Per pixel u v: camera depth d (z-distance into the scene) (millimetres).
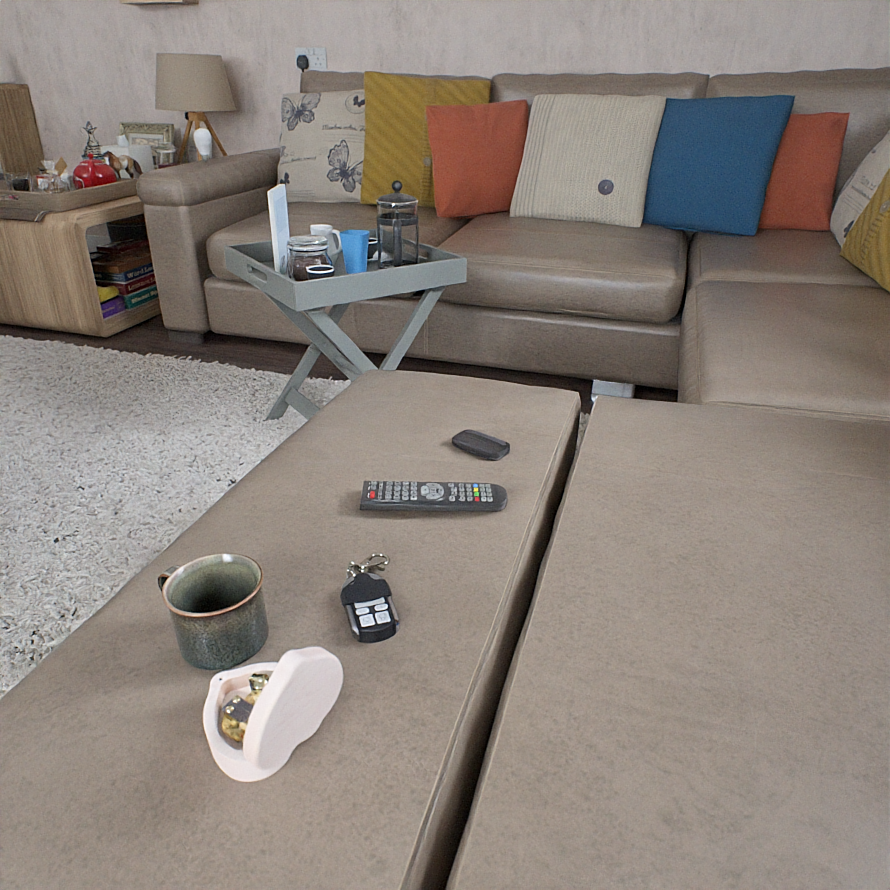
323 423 1065
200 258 2455
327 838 488
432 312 2258
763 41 2572
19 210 2457
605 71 2763
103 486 1657
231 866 472
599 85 2507
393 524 823
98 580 1356
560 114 2422
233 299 2461
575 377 2235
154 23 3208
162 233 2401
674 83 2453
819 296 1674
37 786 524
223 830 492
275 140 3284
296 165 2707
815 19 2500
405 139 2562
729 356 1350
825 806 501
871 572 737
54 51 3414
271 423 1977
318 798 512
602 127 2367
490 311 2207
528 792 515
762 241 2195
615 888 454
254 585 645
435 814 518
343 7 2942
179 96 2952
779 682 609
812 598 706
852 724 569
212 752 535
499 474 924
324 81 2789
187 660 616
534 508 852
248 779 522
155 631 662
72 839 489
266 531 801
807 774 525
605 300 2043
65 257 2459
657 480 908
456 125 2447
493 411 1098
